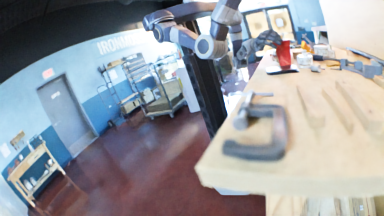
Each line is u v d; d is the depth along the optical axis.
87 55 3.295
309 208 0.591
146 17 0.601
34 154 1.943
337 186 0.118
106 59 3.850
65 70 2.816
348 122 0.146
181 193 1.337
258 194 1.076
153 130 2.801
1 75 1.200
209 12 0.686
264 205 0.978
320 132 0.175
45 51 2.184
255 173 0.164
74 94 3.152
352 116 0.169
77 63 3.082
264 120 0.249
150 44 5.294
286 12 3.918
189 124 2.514
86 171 2.300
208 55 0.472
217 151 0.221
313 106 0.200
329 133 0.166
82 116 3.547
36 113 2.265
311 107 0.200
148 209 1.269
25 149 2.007
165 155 1.957
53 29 2.176
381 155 0.095
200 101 1.055
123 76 4.452
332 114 0.195
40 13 1.593
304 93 0.245
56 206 1.623
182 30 0.526
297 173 0.141
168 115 3.231
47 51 2.235
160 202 1.309
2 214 0.793
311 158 0.149
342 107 0.170
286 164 0.158
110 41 3.851
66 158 2.986
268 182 0.162
